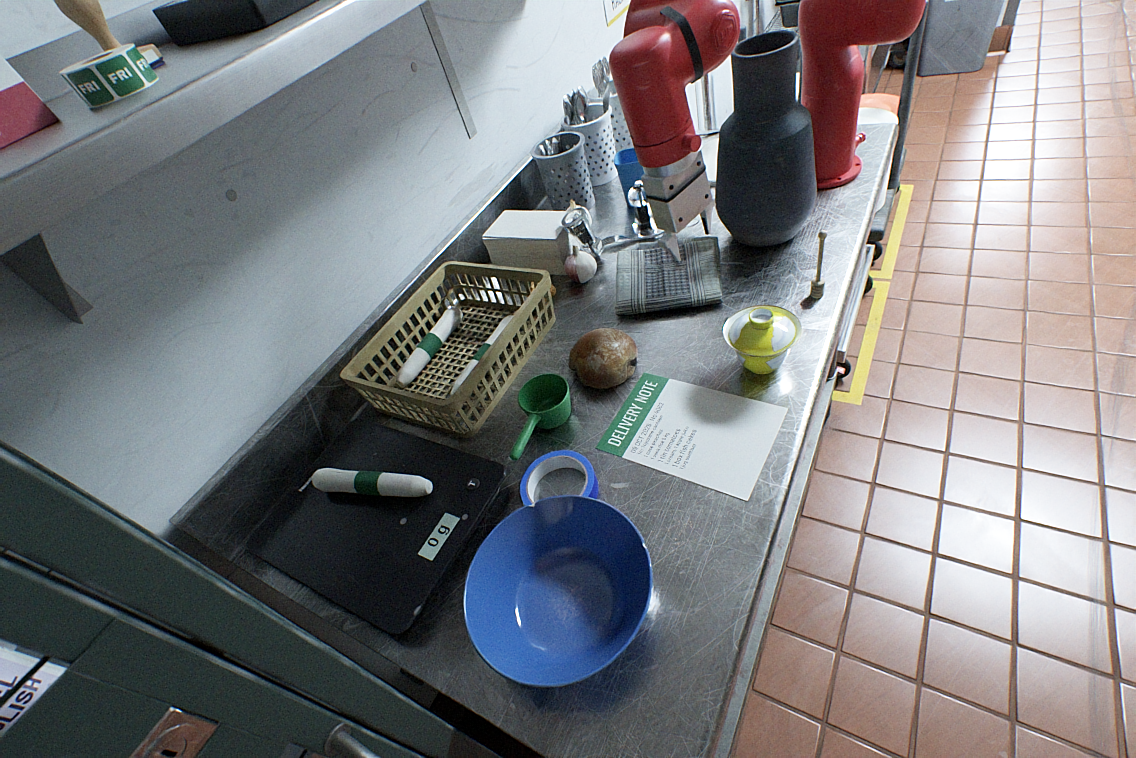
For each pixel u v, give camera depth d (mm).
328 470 765
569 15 1300
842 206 972
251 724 336
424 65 971
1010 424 1574
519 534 636
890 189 2135
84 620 253
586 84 1415
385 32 893
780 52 745
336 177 867
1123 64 2615
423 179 1017
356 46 855
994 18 2746
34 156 394
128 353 675
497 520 717
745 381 765
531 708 554
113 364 664
